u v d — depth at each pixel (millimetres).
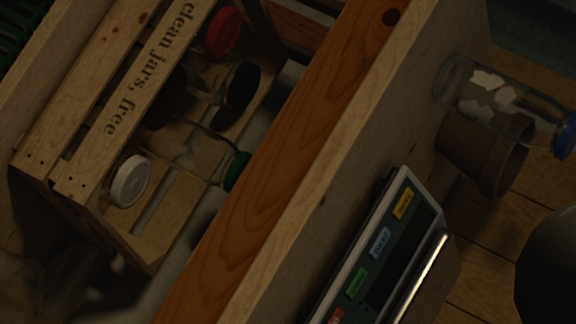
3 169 1704
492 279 1938
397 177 1631
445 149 1799
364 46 1589
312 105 1574
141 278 2046
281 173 1552
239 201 1549
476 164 1770
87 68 1718
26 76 1658
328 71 1586
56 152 1686
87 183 1664
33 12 2142
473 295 1935
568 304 110
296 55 2129
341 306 1613
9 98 1646
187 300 1520
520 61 2003
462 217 1977
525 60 2002
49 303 1969
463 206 1982
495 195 1778
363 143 1552
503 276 1936
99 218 1707
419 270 1698
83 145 1683
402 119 1641
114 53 1719
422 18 1557
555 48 2033
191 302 1518
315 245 1563
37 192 1794
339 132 1527
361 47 1589
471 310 1928
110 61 1716
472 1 1680
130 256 1843
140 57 1711
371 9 1604
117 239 1777
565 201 1958
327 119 1565
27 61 1655
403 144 1689
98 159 1672
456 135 1783
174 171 2097
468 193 1988
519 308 115
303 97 1580
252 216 1541
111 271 2058
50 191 1708
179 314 1516
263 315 1512
